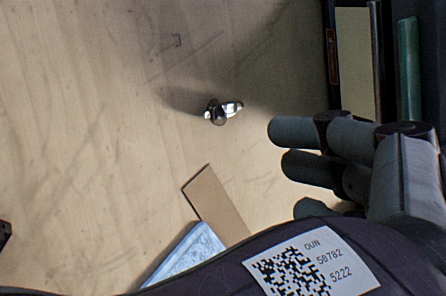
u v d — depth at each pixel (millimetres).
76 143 289
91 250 300
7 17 261
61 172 285
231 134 354
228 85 349
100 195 300
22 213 274
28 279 280
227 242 360
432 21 293
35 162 276
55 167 283
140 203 317
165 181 326
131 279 318
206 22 333
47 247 284
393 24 318
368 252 51
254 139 367
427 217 65
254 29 358
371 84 341
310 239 53
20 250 276
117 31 297
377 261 51
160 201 325
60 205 287
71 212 291
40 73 273
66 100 283
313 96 399
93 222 299
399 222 64
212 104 334
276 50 372
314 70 397
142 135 313
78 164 291
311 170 152
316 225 56
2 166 266
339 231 55
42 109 276
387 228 58
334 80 387
